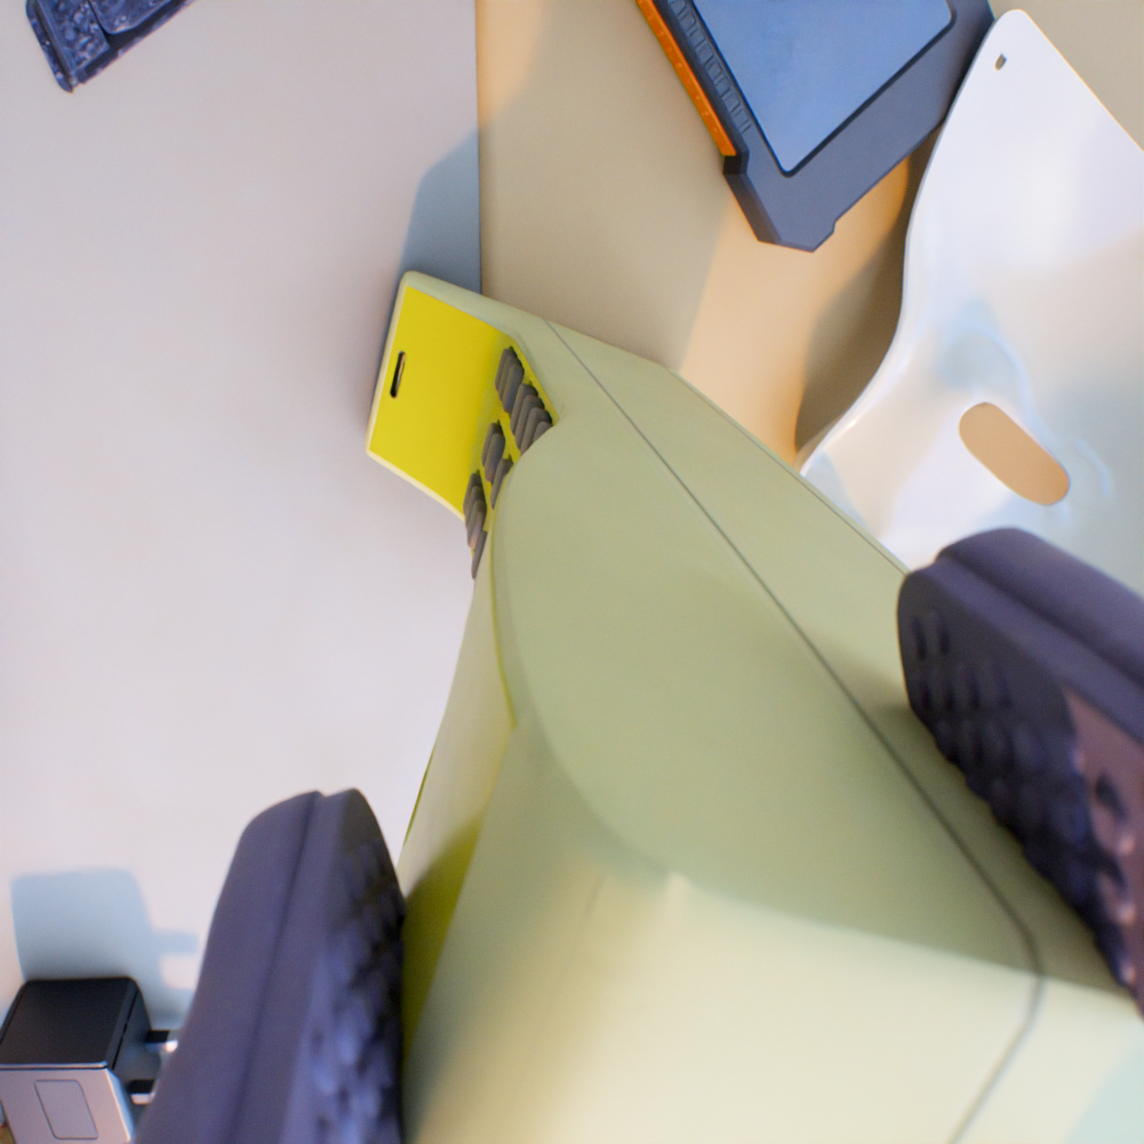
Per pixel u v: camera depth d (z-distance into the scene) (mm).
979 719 60
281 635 287
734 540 102
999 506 239
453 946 58
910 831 53
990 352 237
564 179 242
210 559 278
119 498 272
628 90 234
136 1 222
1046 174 222
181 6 225
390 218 245
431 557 279
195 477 270
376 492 272
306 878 63
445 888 63
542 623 62
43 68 229
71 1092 302
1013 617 55
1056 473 270
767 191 226
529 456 105
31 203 242
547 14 227
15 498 271
